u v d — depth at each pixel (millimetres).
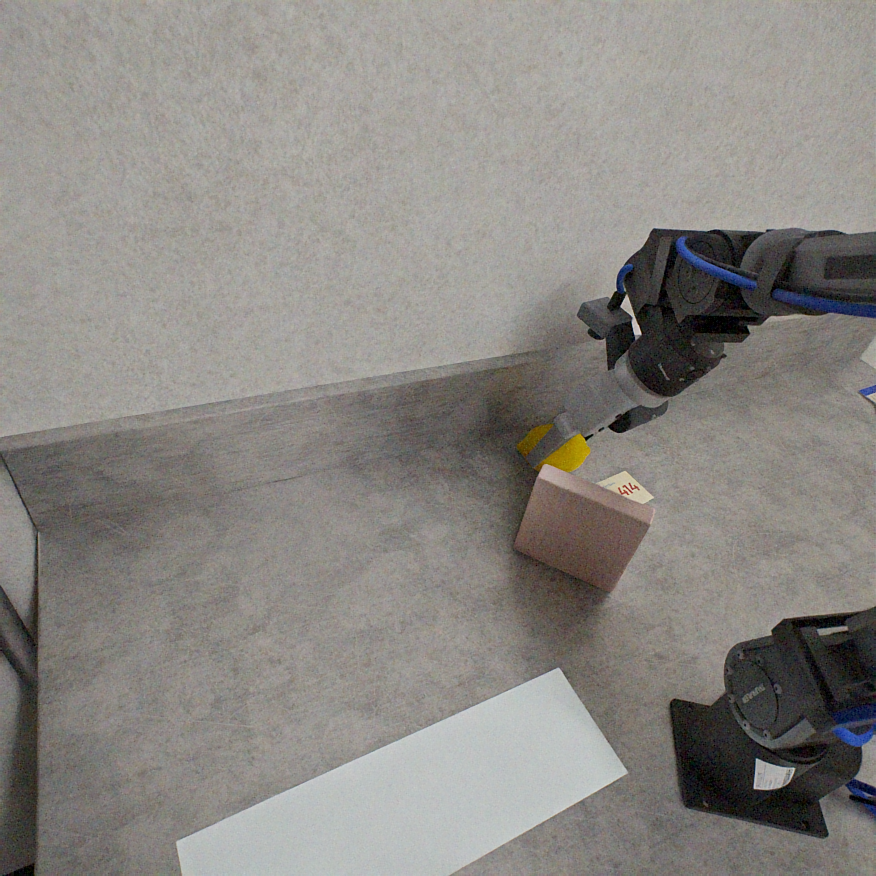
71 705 447
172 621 504
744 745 413
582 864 415
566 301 646
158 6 356
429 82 443
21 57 347
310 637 509
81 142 384
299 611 525
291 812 415
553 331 668
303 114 424
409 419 643
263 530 581
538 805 437
